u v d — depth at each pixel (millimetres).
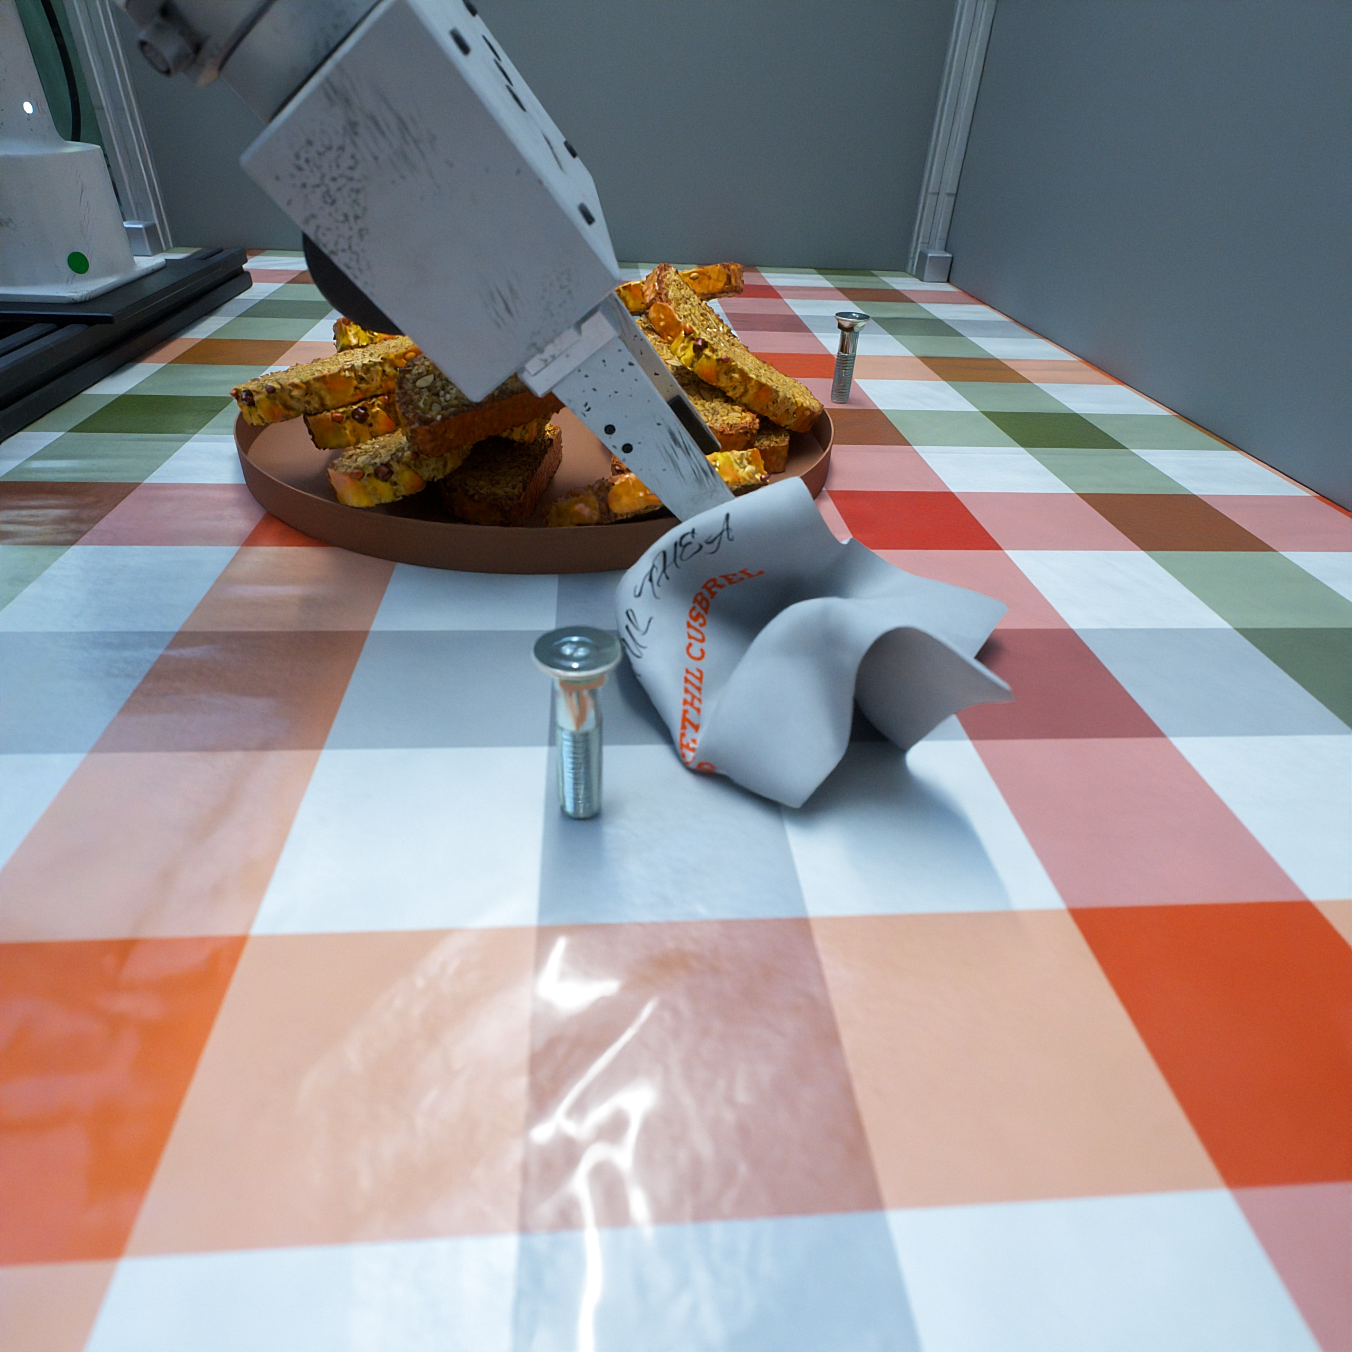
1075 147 654
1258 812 237
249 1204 145
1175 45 541
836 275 895
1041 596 335
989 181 795
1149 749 258
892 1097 165
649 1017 177
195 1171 149
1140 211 577
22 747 237
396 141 206
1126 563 362
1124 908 207
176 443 428
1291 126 452
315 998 177
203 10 200
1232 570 361
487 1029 173
